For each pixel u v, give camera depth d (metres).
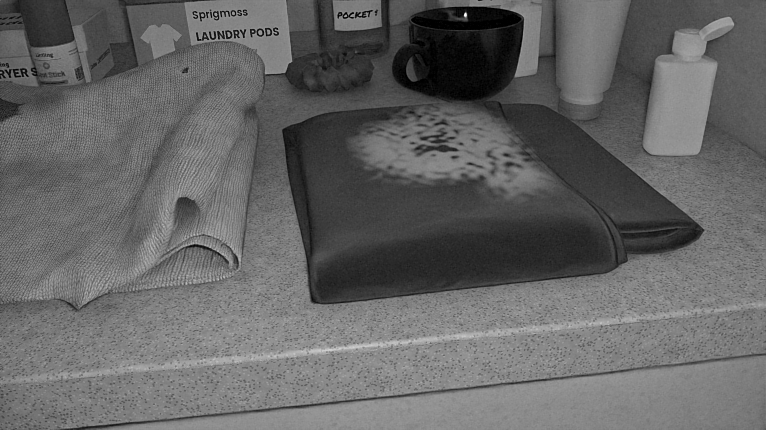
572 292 0.357
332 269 0.341
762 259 0.379
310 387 0.331
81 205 0.438
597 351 0.342
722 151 0.516
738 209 0.432
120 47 0.885
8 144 0.494
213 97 0.481
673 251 0.389
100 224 0.412
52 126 0.499
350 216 0.393
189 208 0.403
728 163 0.496
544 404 0.392
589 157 0.464
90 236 0.398
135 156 0.482
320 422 0.378
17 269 0.379
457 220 0.359
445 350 0.330
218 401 0.328
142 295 0.367
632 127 0.567
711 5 0.562
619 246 0.364
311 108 0.637
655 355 0.349
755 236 0.401
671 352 0.349
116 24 0.900
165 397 0.323
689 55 0.472
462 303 0.351
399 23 0.945
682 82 0.480
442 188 0.404
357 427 0.383
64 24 0.622
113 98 0.521
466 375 0.339
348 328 0.336
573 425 0.404
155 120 0.511
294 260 0.395
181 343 0.329
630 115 0.593
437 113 0.493
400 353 0.327
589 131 0.561
